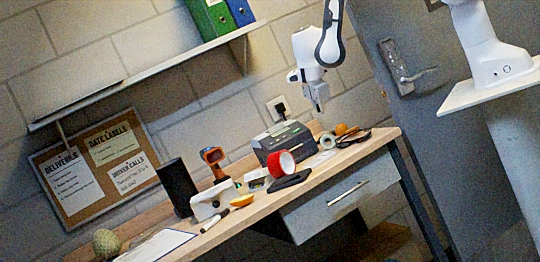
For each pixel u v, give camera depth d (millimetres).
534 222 1999
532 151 1925
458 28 1889
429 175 2221
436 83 2236
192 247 1705
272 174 2012
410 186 2122
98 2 2127
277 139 2160
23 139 1970
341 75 2651
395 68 2136
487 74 1883
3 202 1923
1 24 1944
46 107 2017
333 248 2587
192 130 2295
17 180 1952
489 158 2342
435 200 2234
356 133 2214
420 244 2825
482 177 2327
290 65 2526
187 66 2297
